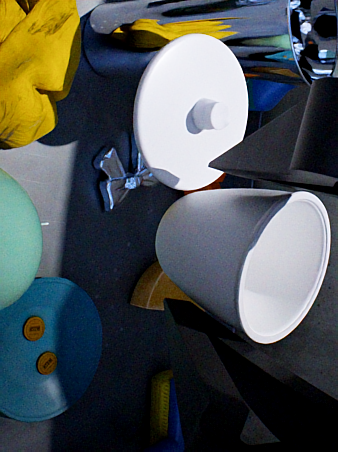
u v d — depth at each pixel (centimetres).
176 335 13.6
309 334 67.2
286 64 38.8
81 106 50.1
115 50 47.8
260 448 9.0
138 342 57.3
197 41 17.1
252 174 13.9
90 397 49.2
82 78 50.1
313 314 67.7
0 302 29.4
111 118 54.1
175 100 16.4
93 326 48.5
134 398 55.8
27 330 41.9
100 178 52.6
